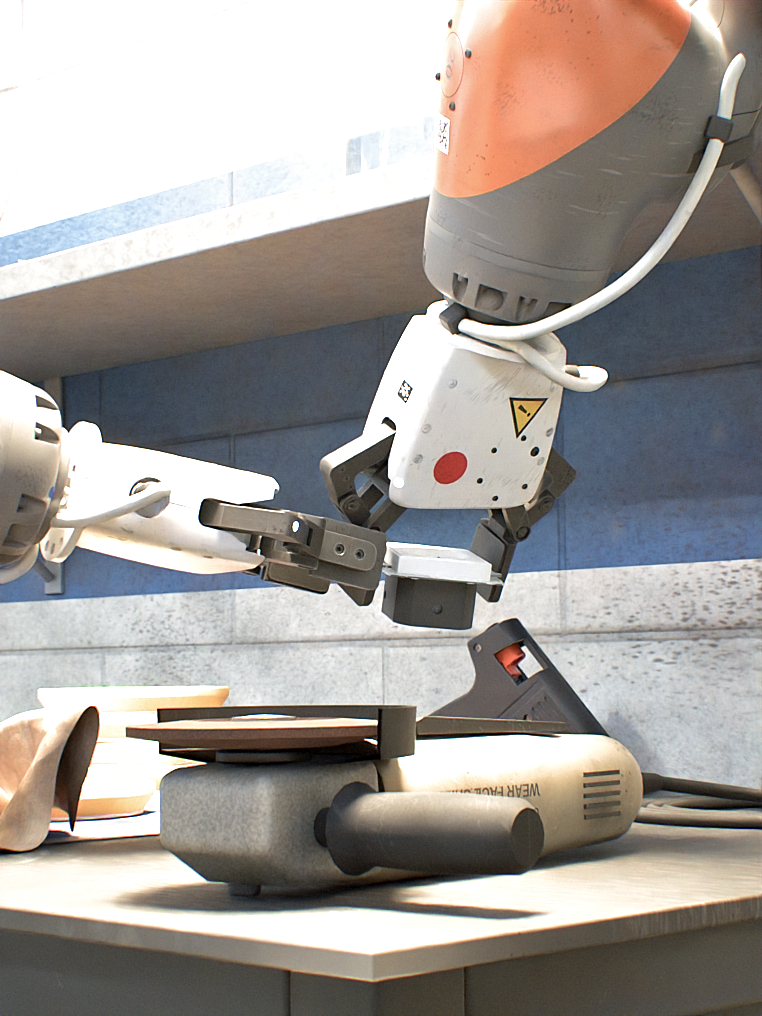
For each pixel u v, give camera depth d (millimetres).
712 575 1545
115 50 2111
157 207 2049
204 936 741
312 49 1894
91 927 789
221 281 1637
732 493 1536
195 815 831
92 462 1050
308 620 1863
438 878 915
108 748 1562
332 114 1871
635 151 1026
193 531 1056
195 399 1993
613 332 1624
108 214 2107
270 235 1468
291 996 796
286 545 1070
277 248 1513
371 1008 764
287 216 1454
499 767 932
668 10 1019
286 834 817
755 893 835
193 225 1529
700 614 1552
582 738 1012
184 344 1948
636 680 1592
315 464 1866
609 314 1628
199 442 1986
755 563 1518
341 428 1844
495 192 1041
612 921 767
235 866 830
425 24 1790
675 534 1572
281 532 1049
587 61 1001
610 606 1614
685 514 1566
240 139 1962
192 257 1541
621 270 1616
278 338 1910
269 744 816
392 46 1819
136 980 869
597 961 851
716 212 1414
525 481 1156
